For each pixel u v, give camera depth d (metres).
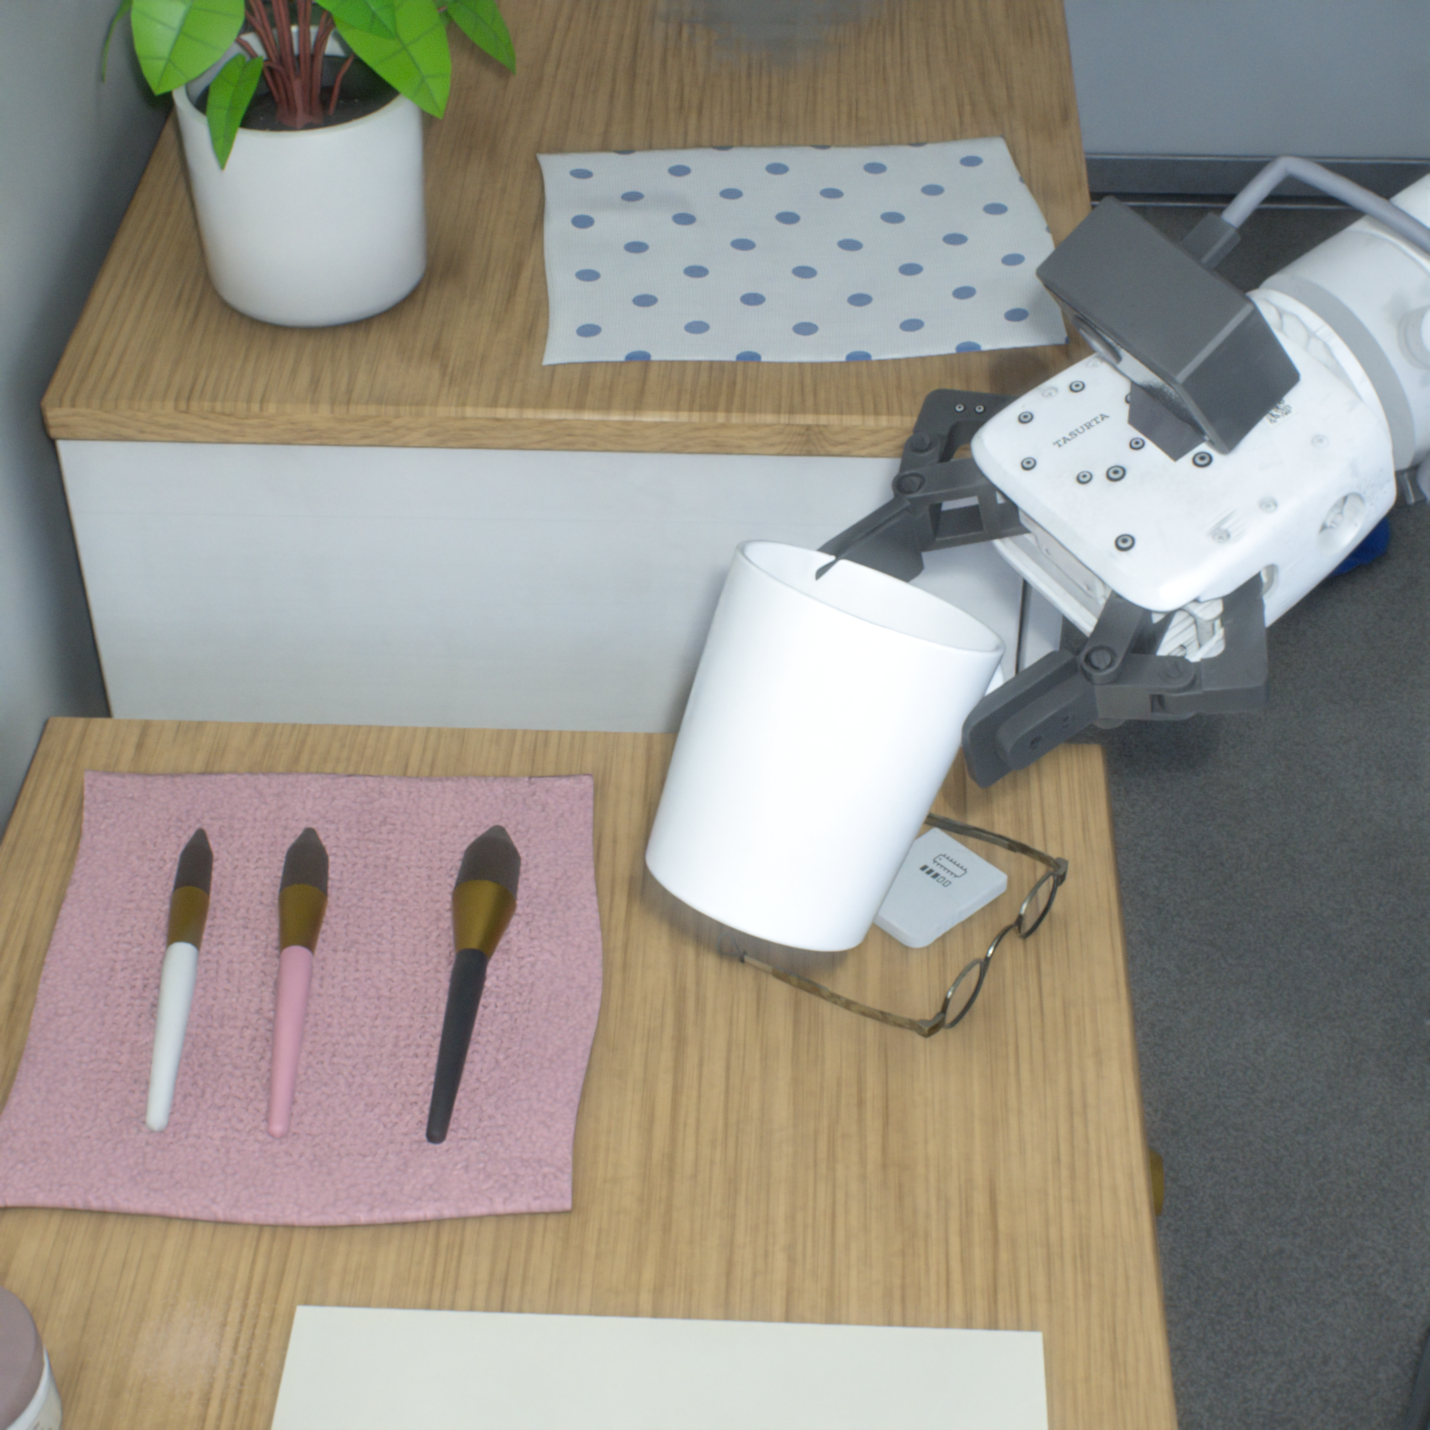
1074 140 1.321
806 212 1.263
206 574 1.212
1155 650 0.789
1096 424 0.803
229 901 1.066
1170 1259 1.871
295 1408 0.878
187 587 1.217
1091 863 1.085
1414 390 0.793
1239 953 2.107
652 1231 0.938
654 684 1.242
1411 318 0.784
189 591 1.219
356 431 1.144
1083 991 1.029
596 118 1.343
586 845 1.088
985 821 1.106
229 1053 1.001
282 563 1.206
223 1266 0.928
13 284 1.174
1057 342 1.172
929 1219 0.942
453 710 1.258
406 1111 0.978
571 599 1.211
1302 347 0.801
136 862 1.083
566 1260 0.929
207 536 1.198
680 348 1.170
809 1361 0.892
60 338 1.248
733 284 1.214
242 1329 0.907
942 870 1.071
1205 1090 1.995
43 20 1.208
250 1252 0.932
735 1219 0.942
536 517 1.181
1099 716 0.774
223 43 1.080
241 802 1.111
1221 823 2.227
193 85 1.167
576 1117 0.979
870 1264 0.926
